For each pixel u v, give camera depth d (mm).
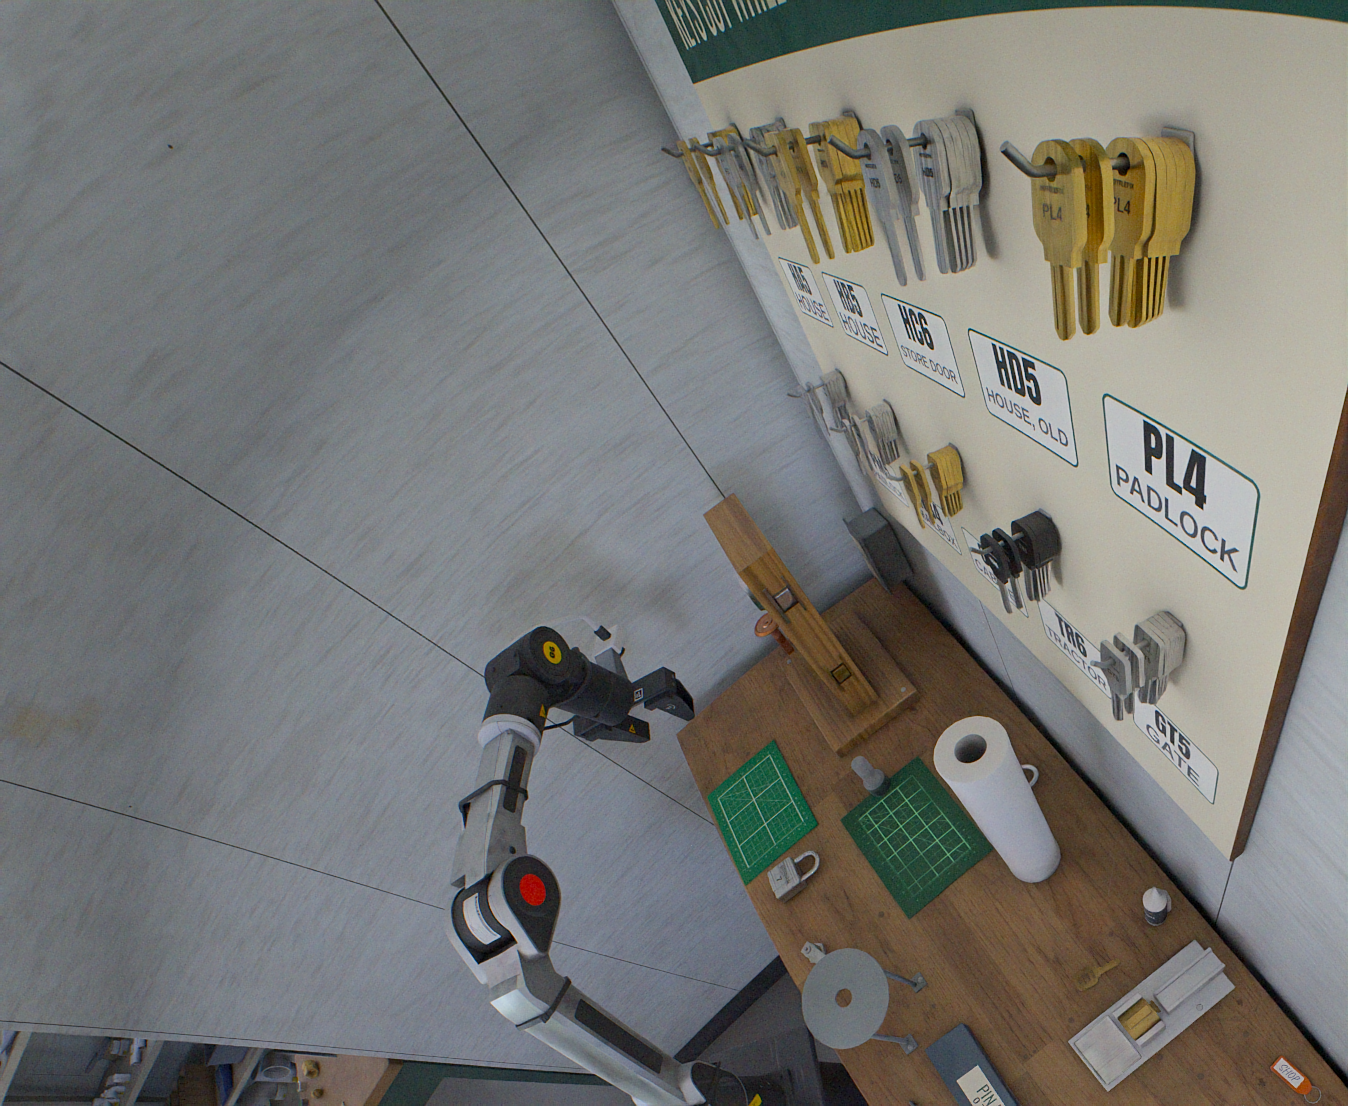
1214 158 73
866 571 810
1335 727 253
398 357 180
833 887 688
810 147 131
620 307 282
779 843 697
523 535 384
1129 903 683
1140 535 235
